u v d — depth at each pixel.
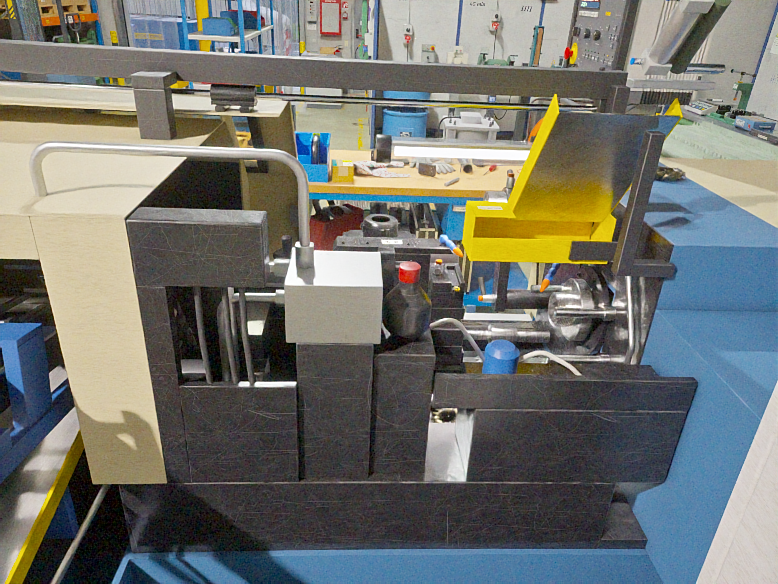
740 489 0.528
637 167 0.991
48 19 8.718
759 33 5.518
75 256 0.814
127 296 0.845
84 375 0.901
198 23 7.329
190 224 0.801
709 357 0.964
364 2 7.208
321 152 3.255
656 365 1.101
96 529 1.117
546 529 1.100
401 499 1.049
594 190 1.126
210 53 1.203
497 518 1.081
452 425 1.173
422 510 1.063
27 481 1.045
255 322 1.543
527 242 1.181
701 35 0.852
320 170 3.012
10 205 0.810
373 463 1.035
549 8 7.548
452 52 7.404
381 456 1.028
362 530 1.079
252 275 0.839
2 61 1.185
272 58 1.203
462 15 7.532
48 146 0.818
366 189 3.040
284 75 1.219
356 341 0.909
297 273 0.895
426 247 1.441
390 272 1.052
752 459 0.513
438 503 1.058
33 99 1.242
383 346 0.955
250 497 1.029
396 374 0.952
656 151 0.962
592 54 1.905
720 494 0.910
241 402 0.938
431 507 1.061
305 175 0.854
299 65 1.212
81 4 9.931
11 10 7.326
